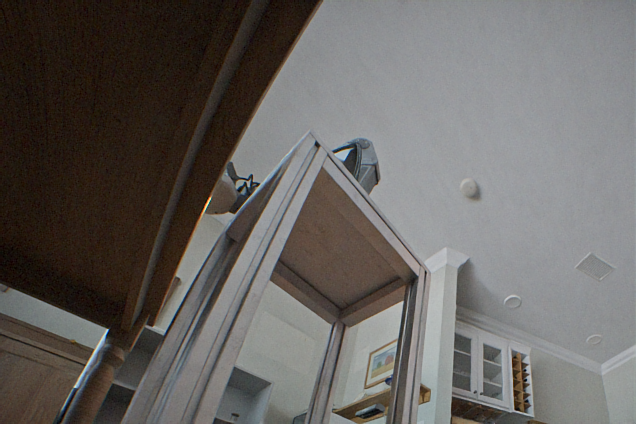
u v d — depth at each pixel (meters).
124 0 0.280
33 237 0.562
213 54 0.281
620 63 1.456
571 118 1.739
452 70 1.569
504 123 1.803
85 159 0.431
